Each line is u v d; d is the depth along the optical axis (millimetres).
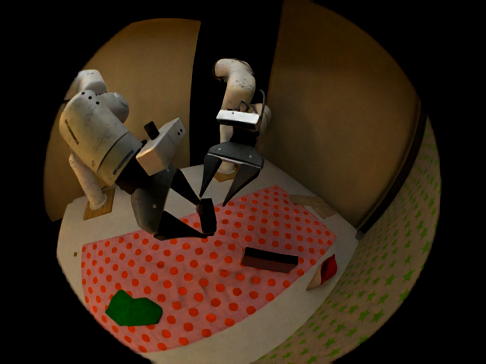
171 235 162
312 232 564
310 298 321
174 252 409
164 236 151
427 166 131
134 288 260
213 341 197
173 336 180
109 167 106
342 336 86
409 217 169
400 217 226
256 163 286
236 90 281
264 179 868
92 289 168
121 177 125
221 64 389
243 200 684
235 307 296
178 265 373
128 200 545
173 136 135
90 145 82
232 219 577
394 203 337
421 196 138
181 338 182
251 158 292
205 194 681
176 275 345
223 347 184
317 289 347
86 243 288
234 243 483
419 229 101
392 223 265
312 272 405
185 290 312
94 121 79
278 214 636
